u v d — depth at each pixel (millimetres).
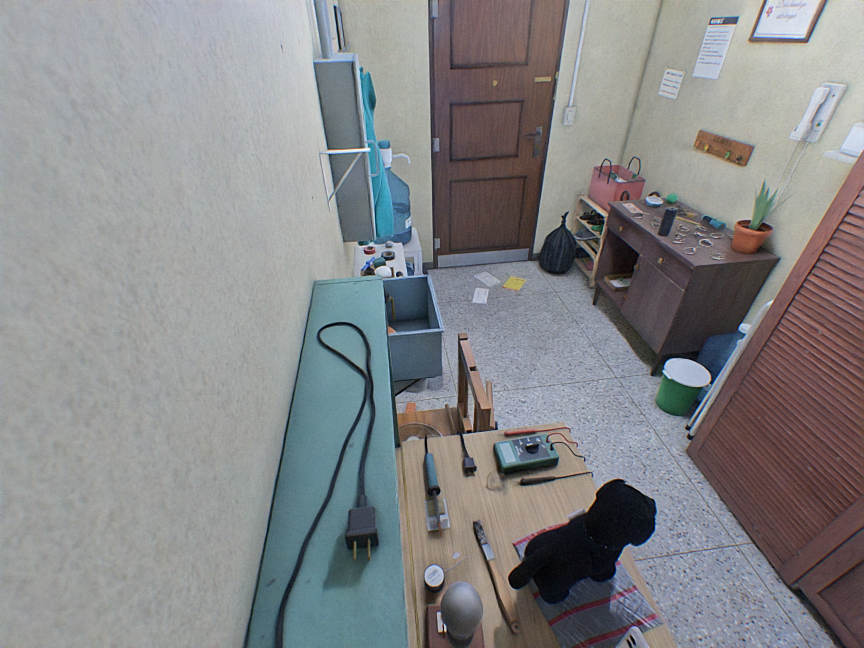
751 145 2124
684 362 2187
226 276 358
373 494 419
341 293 733
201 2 366
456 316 3051
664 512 1818
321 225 935
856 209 1225
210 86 366
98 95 215
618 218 2614
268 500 410
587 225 3303
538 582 744
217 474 306
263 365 434
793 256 1970
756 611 1515
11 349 152
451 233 3451
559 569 719
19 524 149
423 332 1106
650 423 2213
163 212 266
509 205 3378
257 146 492
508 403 2349
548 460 1012
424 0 2508
